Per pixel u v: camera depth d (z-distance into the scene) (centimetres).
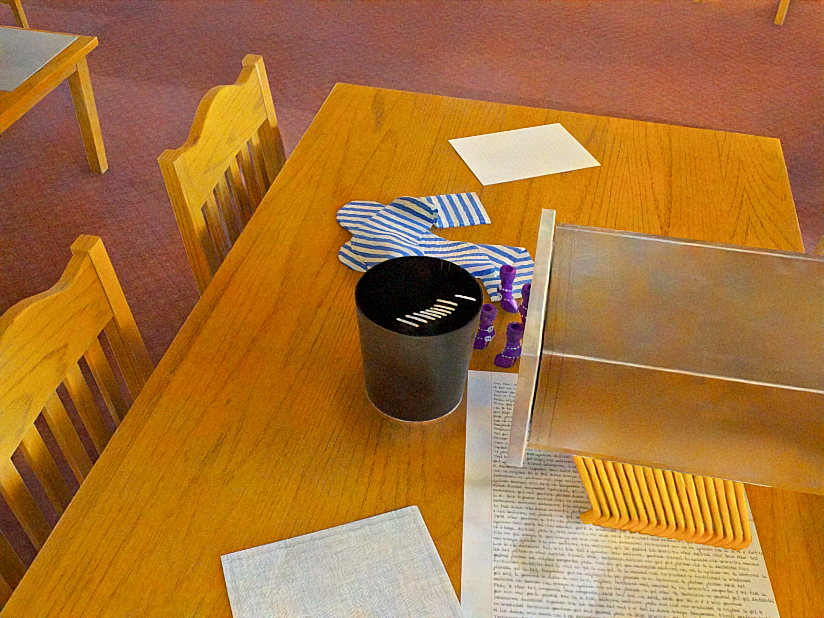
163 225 252.9
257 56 146.2
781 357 74.4
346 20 371.9
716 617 80.7
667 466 77.3
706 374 71.7
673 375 72.2
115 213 256.8
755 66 349.5
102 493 89.2
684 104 322.1
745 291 83.6
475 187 135.9
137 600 80.1
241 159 143.5
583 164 142.1
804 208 270.7
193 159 125.3
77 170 274.1
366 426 97.3
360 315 88.9
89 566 82.7
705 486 82.4
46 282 231.3
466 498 90.1
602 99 323.0
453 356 89.5
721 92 330.6
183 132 294.4
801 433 72.9
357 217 128.0
